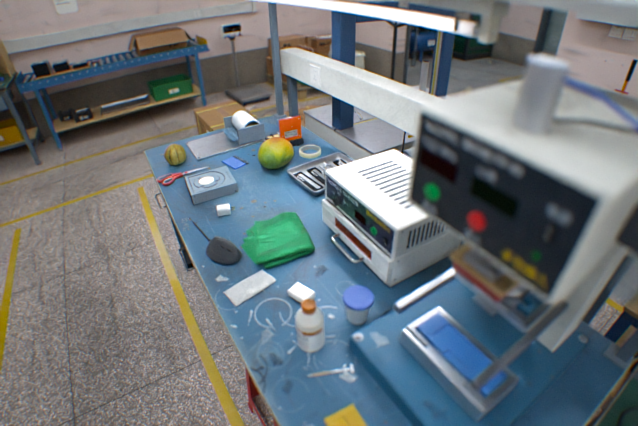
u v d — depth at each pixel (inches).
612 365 28.27
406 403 25.24
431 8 65.12
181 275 79.37
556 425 24.67
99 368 60.08
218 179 51.57
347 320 33.77
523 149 13.96
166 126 149.42
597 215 11.99
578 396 26.34
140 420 52.90
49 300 72.66
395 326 30.77
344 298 32.27
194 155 60.91
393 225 32.60
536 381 25.80
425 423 23.90
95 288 75.84
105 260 83.22
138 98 156.49
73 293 74.49
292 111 75.53
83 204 103.12
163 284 77.13
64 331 66.25
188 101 174.66
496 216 16.17
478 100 18.44
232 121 66.46
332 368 29.76
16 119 114.57
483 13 22.04
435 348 26.88
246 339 32.15
